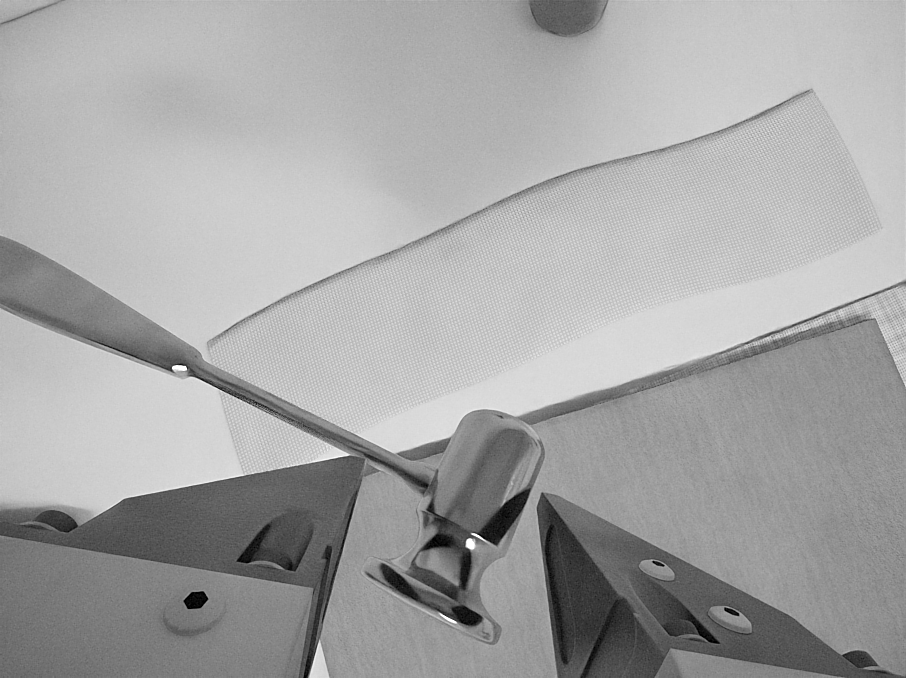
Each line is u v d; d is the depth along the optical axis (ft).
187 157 0.865
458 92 0.864
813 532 0.732
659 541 0.738
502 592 0.736
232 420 0.799
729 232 0.811
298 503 0.291
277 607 0.188
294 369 0.807
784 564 0.728
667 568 0.300
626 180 0.829
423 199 0.840
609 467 0.754
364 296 0.819
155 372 0.817
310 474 0.345
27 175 0.872
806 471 0.744
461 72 0.868
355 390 0.799
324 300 0.820
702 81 0.850
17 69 0.900
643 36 0.865
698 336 0.794
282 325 0.817
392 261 0.825
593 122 0.848
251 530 0.246
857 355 0.763
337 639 0.739
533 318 0.804
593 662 0.280
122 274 0.841
